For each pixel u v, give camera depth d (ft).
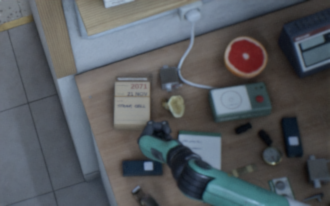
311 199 4.907
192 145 5.272
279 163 5.090
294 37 5.274
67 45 5.382
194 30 5.764
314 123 5.197
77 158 8.476
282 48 5.512
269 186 5.011
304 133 5.172
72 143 8.596
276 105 5.334
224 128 5.320
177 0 4.127
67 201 8.210
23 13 9.815
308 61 5.295
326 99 5.279
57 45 5.342
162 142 4.836
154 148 4.866
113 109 5.596
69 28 5.228
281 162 5.091
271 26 5.708
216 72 5.586
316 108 5.257
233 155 5.192
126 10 4.163
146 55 5.800
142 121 5.356
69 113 6.535
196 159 4.452
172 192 5.136
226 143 5.253
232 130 5.298
